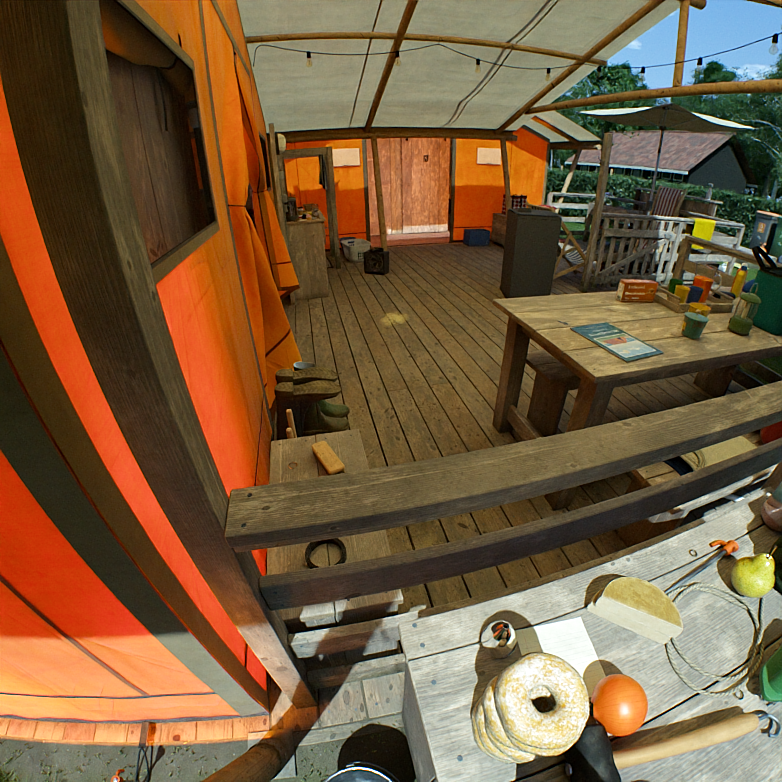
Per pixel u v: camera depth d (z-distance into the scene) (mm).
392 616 820
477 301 4001
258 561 1285
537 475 563
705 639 458
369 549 961
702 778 303
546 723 278
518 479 558
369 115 4504
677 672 424
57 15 190
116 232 293
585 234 6958
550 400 1950
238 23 2153
